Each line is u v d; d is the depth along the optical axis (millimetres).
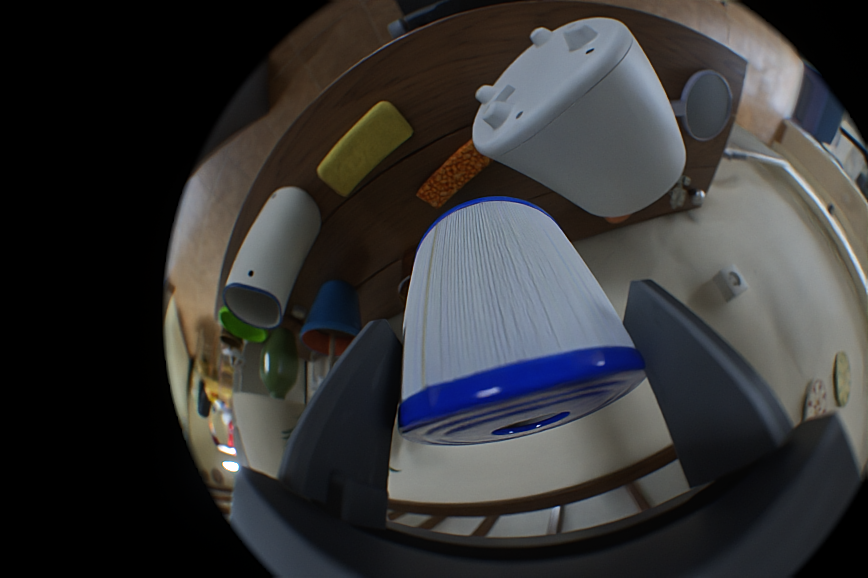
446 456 342
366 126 117
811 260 300
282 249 112
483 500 296
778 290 320
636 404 326
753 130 709
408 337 63
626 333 67
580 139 105
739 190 472
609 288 420
